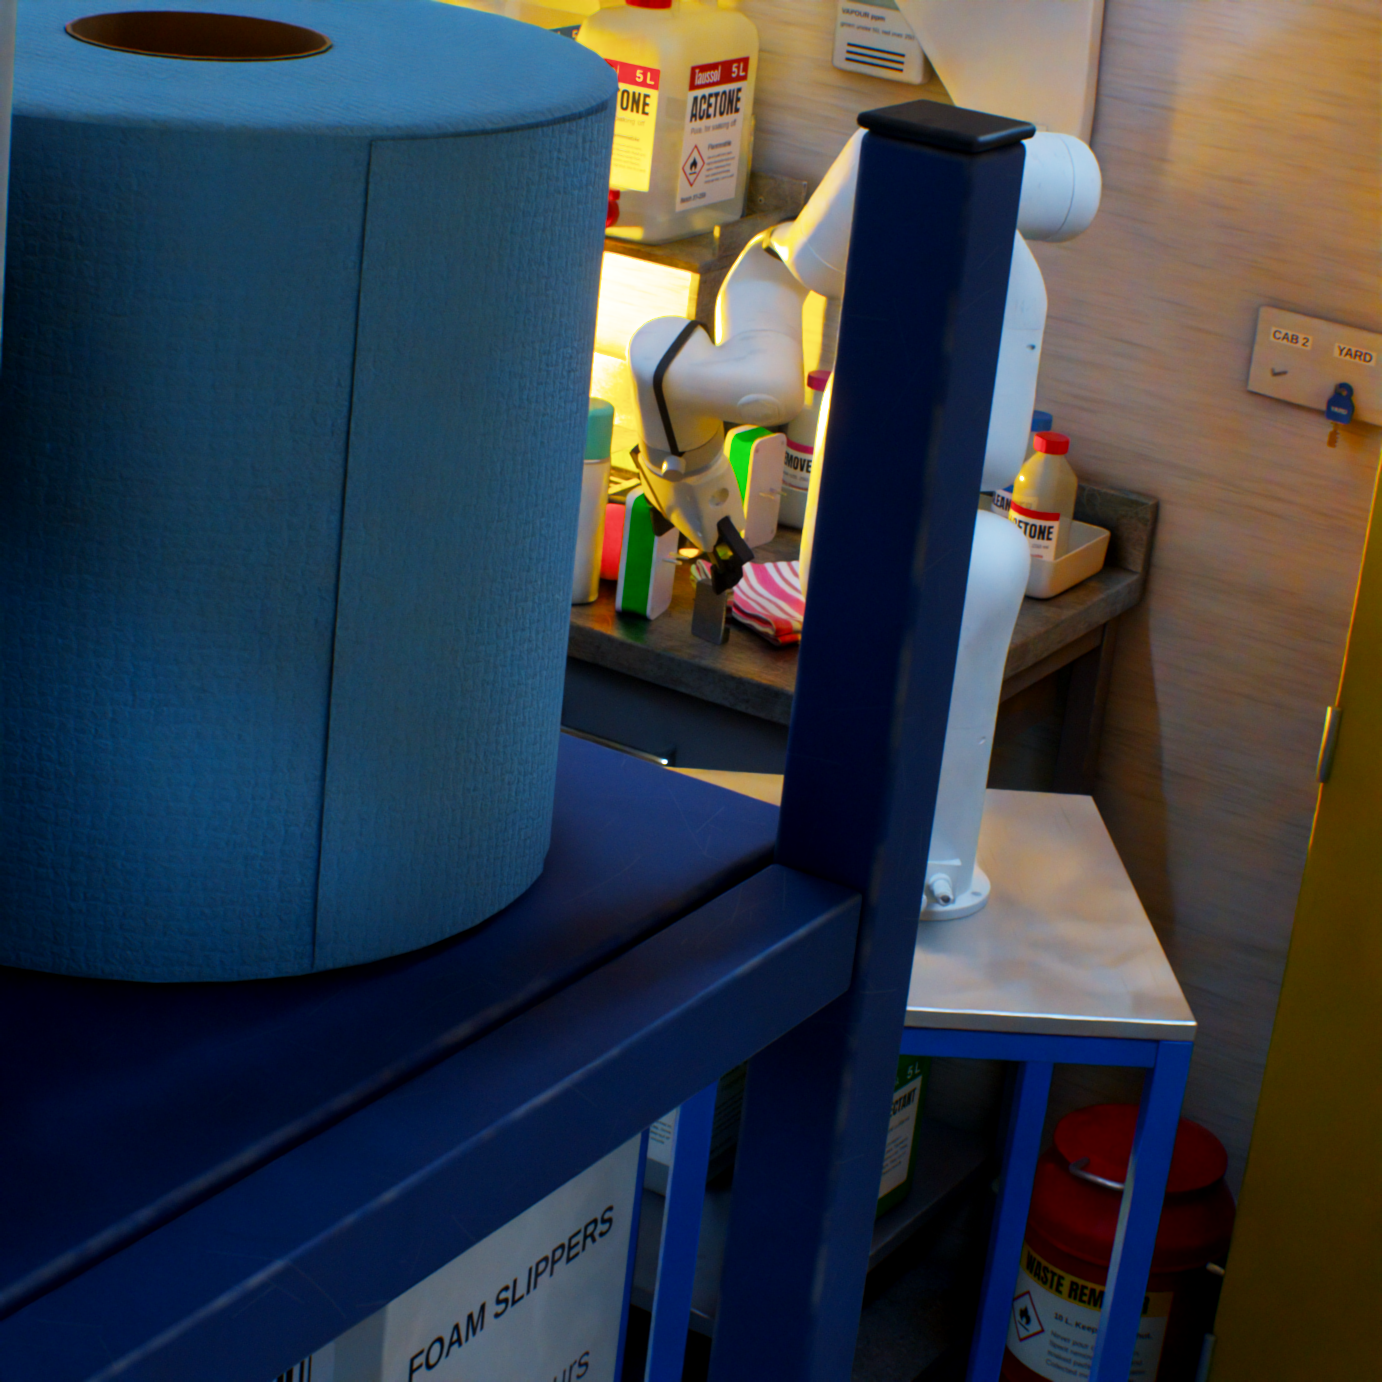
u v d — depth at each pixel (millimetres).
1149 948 2460
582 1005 696
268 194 618
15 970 680
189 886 670
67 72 648
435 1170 625
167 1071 646
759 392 2662
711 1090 2336
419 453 655
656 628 3030
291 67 669
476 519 673
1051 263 3323
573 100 670
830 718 762
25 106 613
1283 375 3201
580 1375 851
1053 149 2407
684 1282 2394
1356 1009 2836
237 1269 580
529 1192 661
